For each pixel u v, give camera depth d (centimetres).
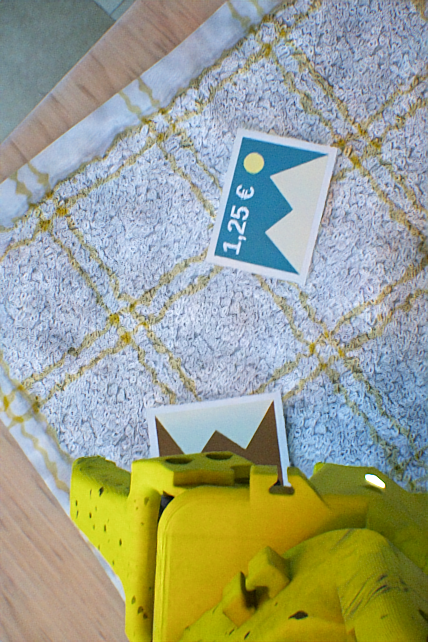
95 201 38.6
